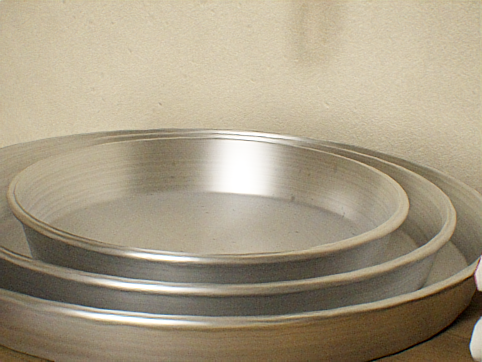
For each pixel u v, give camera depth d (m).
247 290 0.472
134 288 0.472
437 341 0.512
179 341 0.458
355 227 0.619
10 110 0.896
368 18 0.691
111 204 0.643
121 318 0.451
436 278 0.577
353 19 0.697
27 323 0.473
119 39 0.814
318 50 0.716
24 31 0.870
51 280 0.491
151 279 0.503
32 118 0.883
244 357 0.463
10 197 0.557
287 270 0.505
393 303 0.472
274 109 0.745
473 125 0.663
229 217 0.629
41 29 0.858
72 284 0.487
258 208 0.645
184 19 0.775
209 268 0.496
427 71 0.674
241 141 0.666
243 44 0.750
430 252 0.521
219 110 0.773
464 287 0.517
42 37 0.859
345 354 0.478
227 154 0.667
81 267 0.517
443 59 0.667
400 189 0.588
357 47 0.699
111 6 0.812
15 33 0.876
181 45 0.781
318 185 0.647
